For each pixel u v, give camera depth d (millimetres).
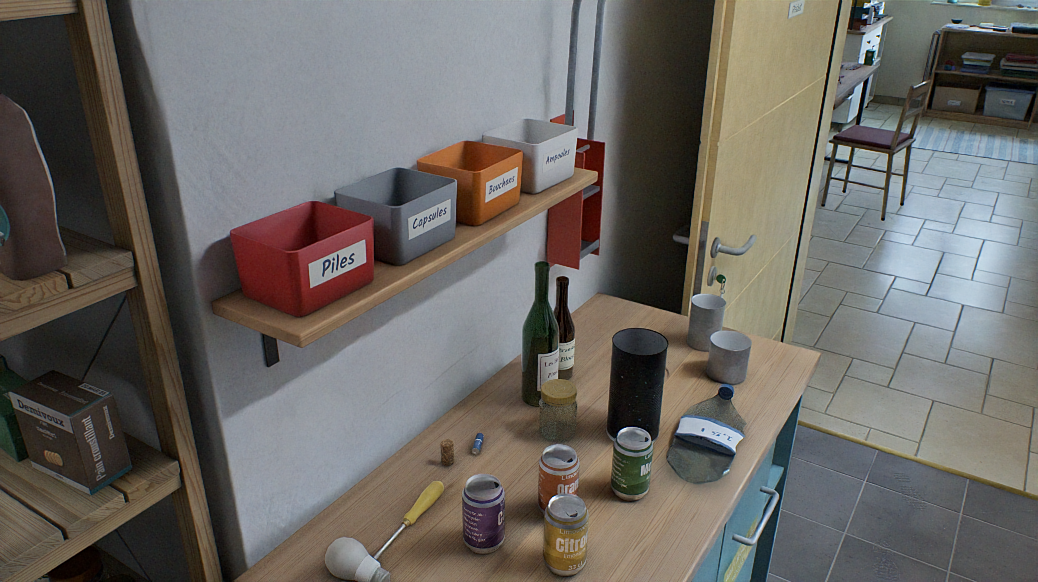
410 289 1449
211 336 1091
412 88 1319
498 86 1528
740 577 1651
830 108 2750
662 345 1495
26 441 1096
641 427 1494
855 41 6649
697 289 1996
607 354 1820
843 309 3994
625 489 1362
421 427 1590
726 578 1516
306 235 1155
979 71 7174
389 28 1239
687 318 1977
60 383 1084
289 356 1229
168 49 935
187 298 1071
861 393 3317
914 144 6670
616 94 1964
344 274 1070
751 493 1522
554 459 1301
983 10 7275
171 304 1101
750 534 1623
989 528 2609
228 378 1135
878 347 3658
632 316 1985
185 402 1121
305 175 1167
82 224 1154
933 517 2654
